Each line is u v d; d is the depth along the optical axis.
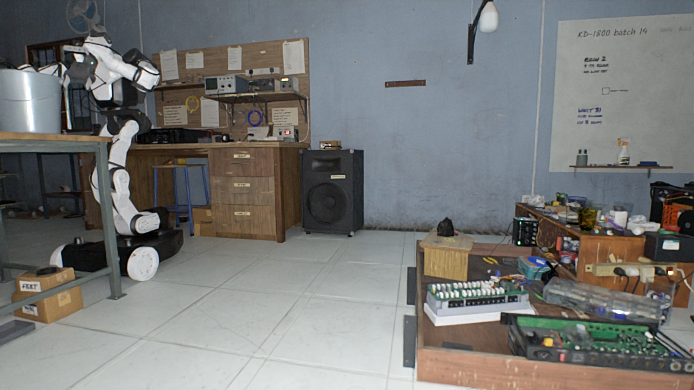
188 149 2.671
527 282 1.661
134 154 2.805
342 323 1.350
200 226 2.793
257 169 2.532
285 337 1.247
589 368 0.873
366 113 2.998
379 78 2.929
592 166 2.467
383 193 3.061
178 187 3.582
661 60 2.410
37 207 4.147
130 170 2.894
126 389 0.958
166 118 3.476
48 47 3.846
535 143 2.687
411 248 2.409
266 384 0.988
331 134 3.101
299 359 1.111
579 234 1.495
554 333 1.028
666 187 2.232
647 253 1.394
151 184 3.138
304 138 3.148
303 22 3.019
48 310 1.324
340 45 2.969
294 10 3.024
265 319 1.385
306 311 1.455
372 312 1.442
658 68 2.422
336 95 3.040
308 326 1.328
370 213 3.115
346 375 1.028
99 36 1.739
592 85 2.544
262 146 2.461
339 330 1.296
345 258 2.192
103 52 1.482
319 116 3.104
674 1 2.344
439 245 1.688
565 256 1.734
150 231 2.225
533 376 0.911
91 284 1.752
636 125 2.508
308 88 3.073
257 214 2.584
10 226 3.204
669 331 1.231
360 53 2.938
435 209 2.969
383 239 2.668
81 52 1.364
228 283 1.776
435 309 1.268
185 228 3.105
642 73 2.451
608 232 1.472
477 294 1.288
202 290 1.682
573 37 2.529
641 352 0.898
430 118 2.874
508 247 2.077
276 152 2.481
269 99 3.045
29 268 1.559
